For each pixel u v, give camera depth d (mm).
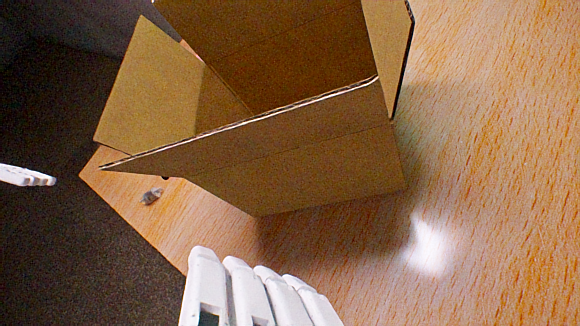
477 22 576
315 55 536
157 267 1625
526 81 484
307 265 497
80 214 2159
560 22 506
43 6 2850
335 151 368
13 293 2062
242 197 488
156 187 754
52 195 2450
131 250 1769
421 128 524
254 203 514
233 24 475
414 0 674
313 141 341
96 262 1850
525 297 364
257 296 124
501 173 438
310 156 377
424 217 454
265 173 414
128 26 2122
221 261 571
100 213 2064
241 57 534
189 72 501
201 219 642
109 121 359
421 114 536
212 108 532
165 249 645
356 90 215
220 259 574
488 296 379
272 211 553
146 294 1571
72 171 2493
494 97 494
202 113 499
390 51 289
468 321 376
